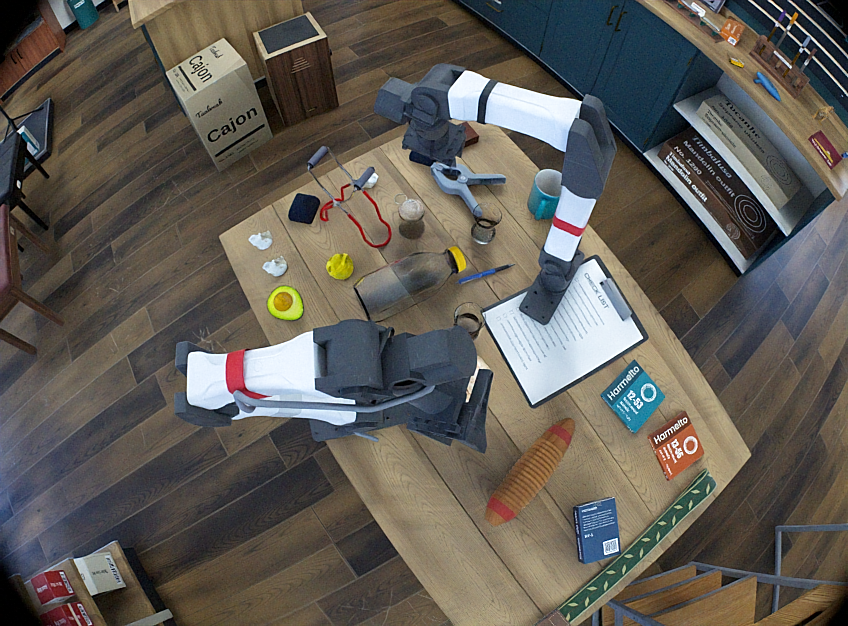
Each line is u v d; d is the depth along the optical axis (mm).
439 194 1037
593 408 872
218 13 1618
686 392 885
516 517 794
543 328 925
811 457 1572
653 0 1394
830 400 1676
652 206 2018
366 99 2198
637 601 1173
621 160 2112
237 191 1977
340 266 956
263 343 1723
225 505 1489
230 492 1509
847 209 2172
